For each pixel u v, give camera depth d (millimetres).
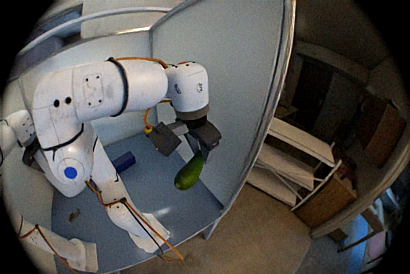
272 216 1243
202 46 294
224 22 202
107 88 102
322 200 883
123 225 218
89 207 406
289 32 113
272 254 875
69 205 364
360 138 617
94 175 238
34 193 183
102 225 364
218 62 278
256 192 1524
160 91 154
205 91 220
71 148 96
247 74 231
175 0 498
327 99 2379
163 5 494
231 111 311
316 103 2739
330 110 2409
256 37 172
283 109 1923
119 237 350
